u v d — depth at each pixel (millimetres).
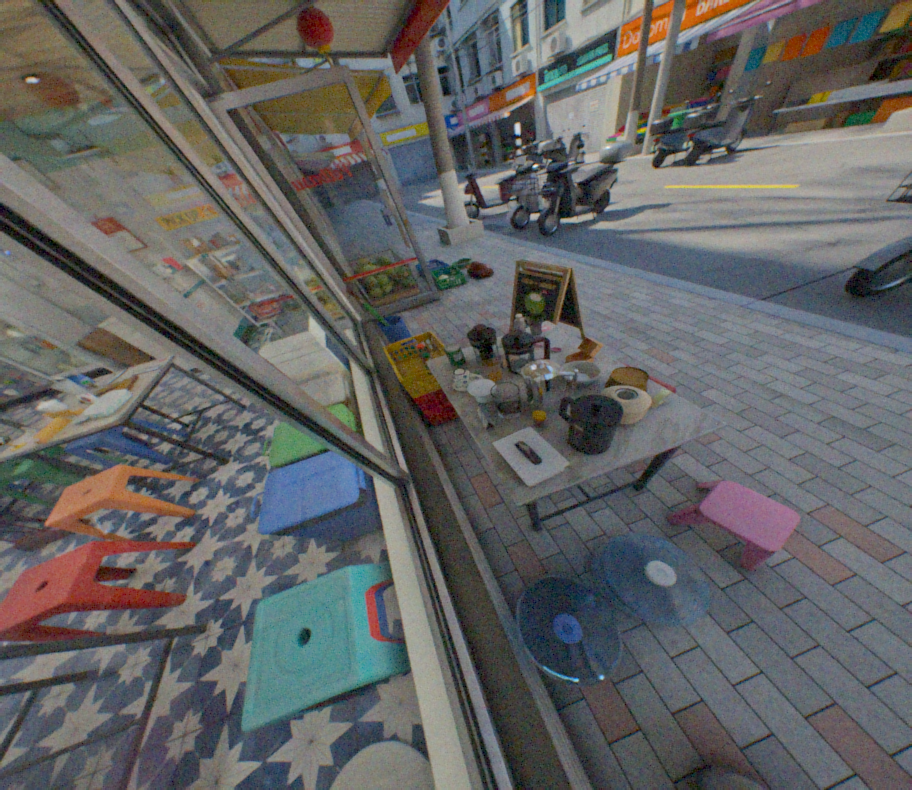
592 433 650
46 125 2453
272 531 990
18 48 1619
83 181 2744
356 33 2404
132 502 1472
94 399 1643
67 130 2504
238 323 3736
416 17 2147
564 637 701
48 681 1086
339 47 2623
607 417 617
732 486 1038
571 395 852
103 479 1504
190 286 3193
